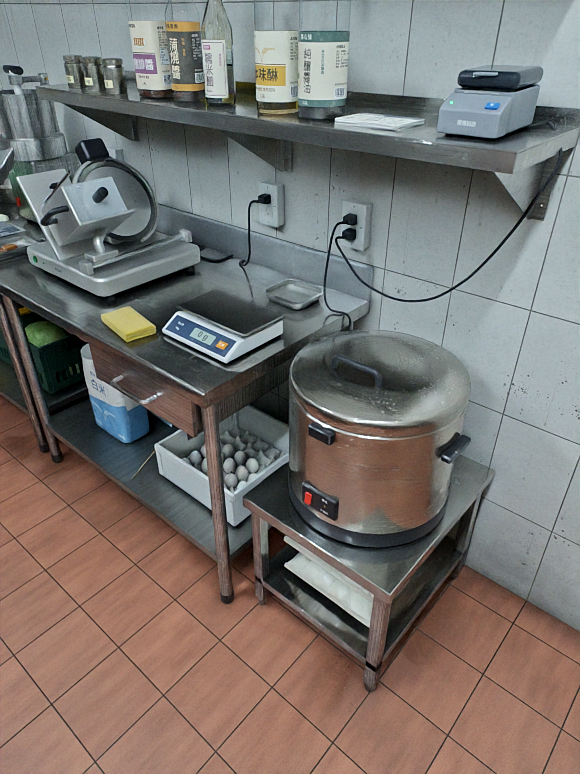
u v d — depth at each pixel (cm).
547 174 116.2
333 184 152.5
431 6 118.2
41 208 158.0
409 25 122.6
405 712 142.7
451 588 173.0
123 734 138.8
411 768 132.4
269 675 150.5
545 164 115.7
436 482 124.3
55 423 211.1
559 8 104.2
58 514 199.5
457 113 99.6
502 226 127.1
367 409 112.7
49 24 205.9
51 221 151.4
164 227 208.7
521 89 106.1
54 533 192.2
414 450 114.7
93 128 214.8
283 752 135.2
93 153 168.4
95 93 160.0
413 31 122.5
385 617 129.0
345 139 110.3
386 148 105.3
